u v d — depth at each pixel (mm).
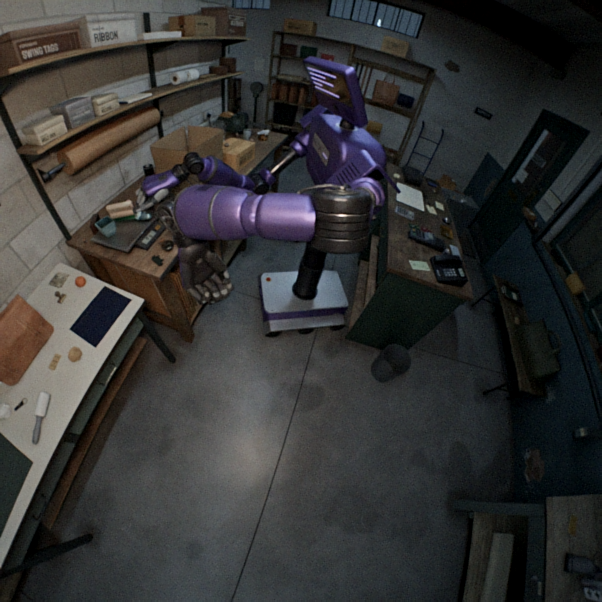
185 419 1519
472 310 2474
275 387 1754
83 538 845
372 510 1293
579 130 1392
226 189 513
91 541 902
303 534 1176
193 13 1258
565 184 1633
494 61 2182
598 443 865
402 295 1481
